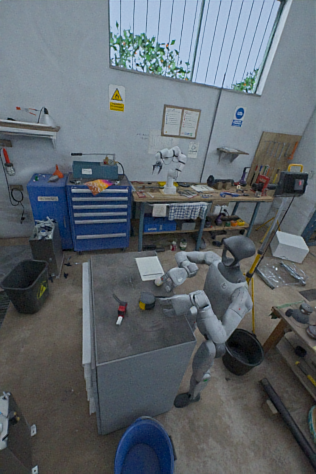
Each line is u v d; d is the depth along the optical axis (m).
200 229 2.897
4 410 0.925
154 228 2.719
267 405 1.435
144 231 2.698
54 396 1.396
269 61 2.613
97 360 0.804
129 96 2.330
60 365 1.555
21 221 2.727
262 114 2.913
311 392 1.483
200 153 2.955
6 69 1.944
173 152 2.255
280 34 2.462
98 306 1.015
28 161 2.382
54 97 2.144
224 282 0.939
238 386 1.582
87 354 0.846
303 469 1.258
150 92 2.369
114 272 1.233
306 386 1.514
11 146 2.245
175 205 2.392
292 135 3.207
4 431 0.872
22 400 1.362
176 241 3.167
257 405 1.494
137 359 0.857
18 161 2.354
